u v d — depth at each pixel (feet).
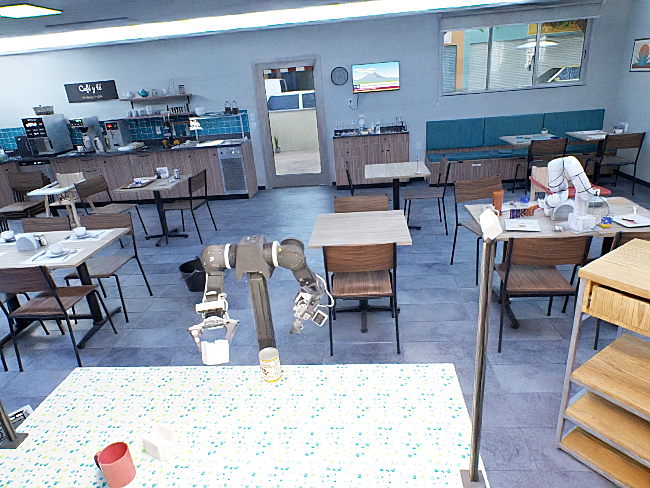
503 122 22.399
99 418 4.876
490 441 7.194
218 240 17.506
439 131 22.814
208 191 23.203
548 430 7.310
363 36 21.560
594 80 21.480
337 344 10.121
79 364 9.897
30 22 18.098
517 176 21.810
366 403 4.761
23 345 11.188
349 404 4.768
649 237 8.160
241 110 23.413
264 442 4.363
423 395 4.806
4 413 4.502
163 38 22.039
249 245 5.353
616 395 5.859
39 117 22.501
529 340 9.677
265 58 22.317
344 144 22.308
